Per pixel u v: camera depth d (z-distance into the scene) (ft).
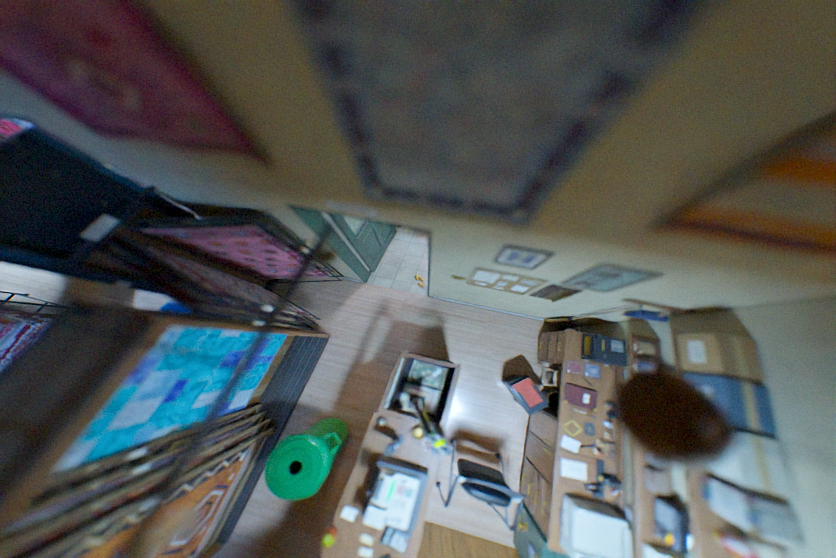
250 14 1.939
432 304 11.232
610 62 1.629
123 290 11.707
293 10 1.735
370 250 10.450
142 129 3.507
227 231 5.866
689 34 1.423
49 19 2.196
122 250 5.261
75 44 2.383
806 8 1.325
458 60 1.769
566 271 5.320
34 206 4.595
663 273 4.459
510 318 10.904
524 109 2.044
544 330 10.653
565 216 3.503
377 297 11.412
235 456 7.202
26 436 3.072
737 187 2.296
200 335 5.998
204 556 7.076
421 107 2.184
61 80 2.966
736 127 1.945
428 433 5.621
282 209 5.503
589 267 4.889
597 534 5.651
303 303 11.320
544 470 7.122
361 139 2.752
